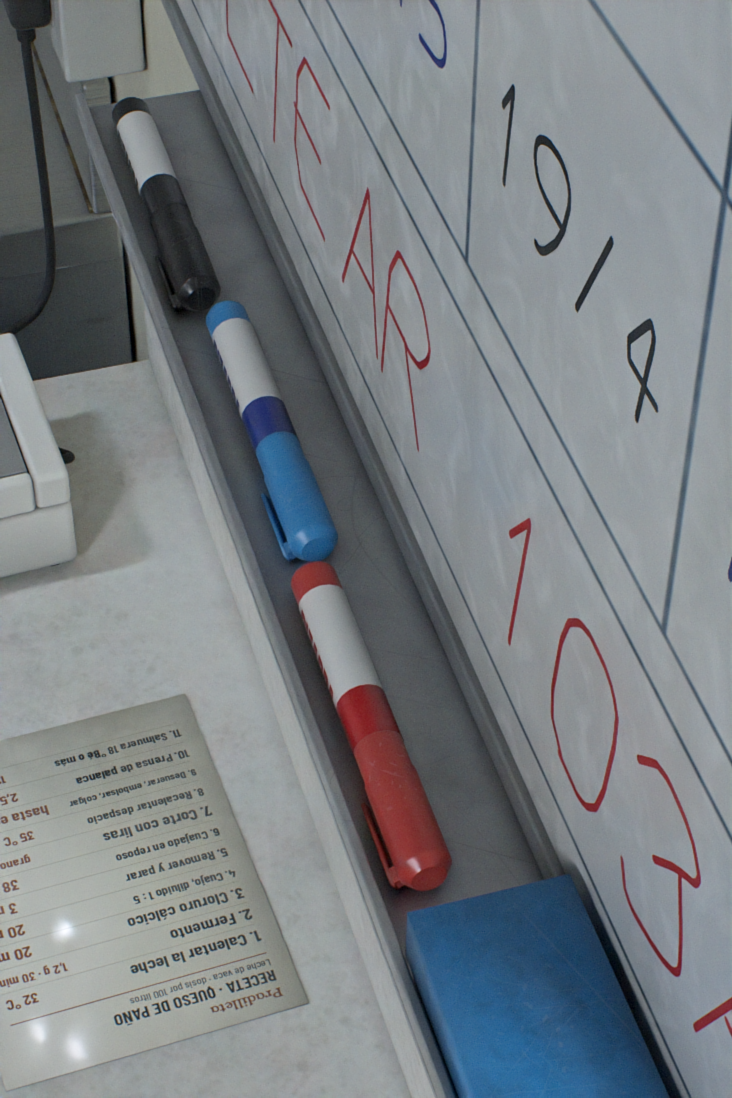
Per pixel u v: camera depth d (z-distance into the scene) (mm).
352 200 826
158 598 1299
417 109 718
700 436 537
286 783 1205
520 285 650
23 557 1295
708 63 488
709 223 505
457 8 656
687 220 518
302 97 871
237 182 1008
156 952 1127
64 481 1267
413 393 795
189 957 1125
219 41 1008
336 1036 1095
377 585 834
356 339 864
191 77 1191
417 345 776
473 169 672
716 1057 616
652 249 543
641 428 575
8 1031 1094
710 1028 616
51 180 1547
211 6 1010
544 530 675
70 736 1225
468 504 753
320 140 856
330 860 1157
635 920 664
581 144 576
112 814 1188
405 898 735
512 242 649
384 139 765
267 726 1232
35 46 1655
